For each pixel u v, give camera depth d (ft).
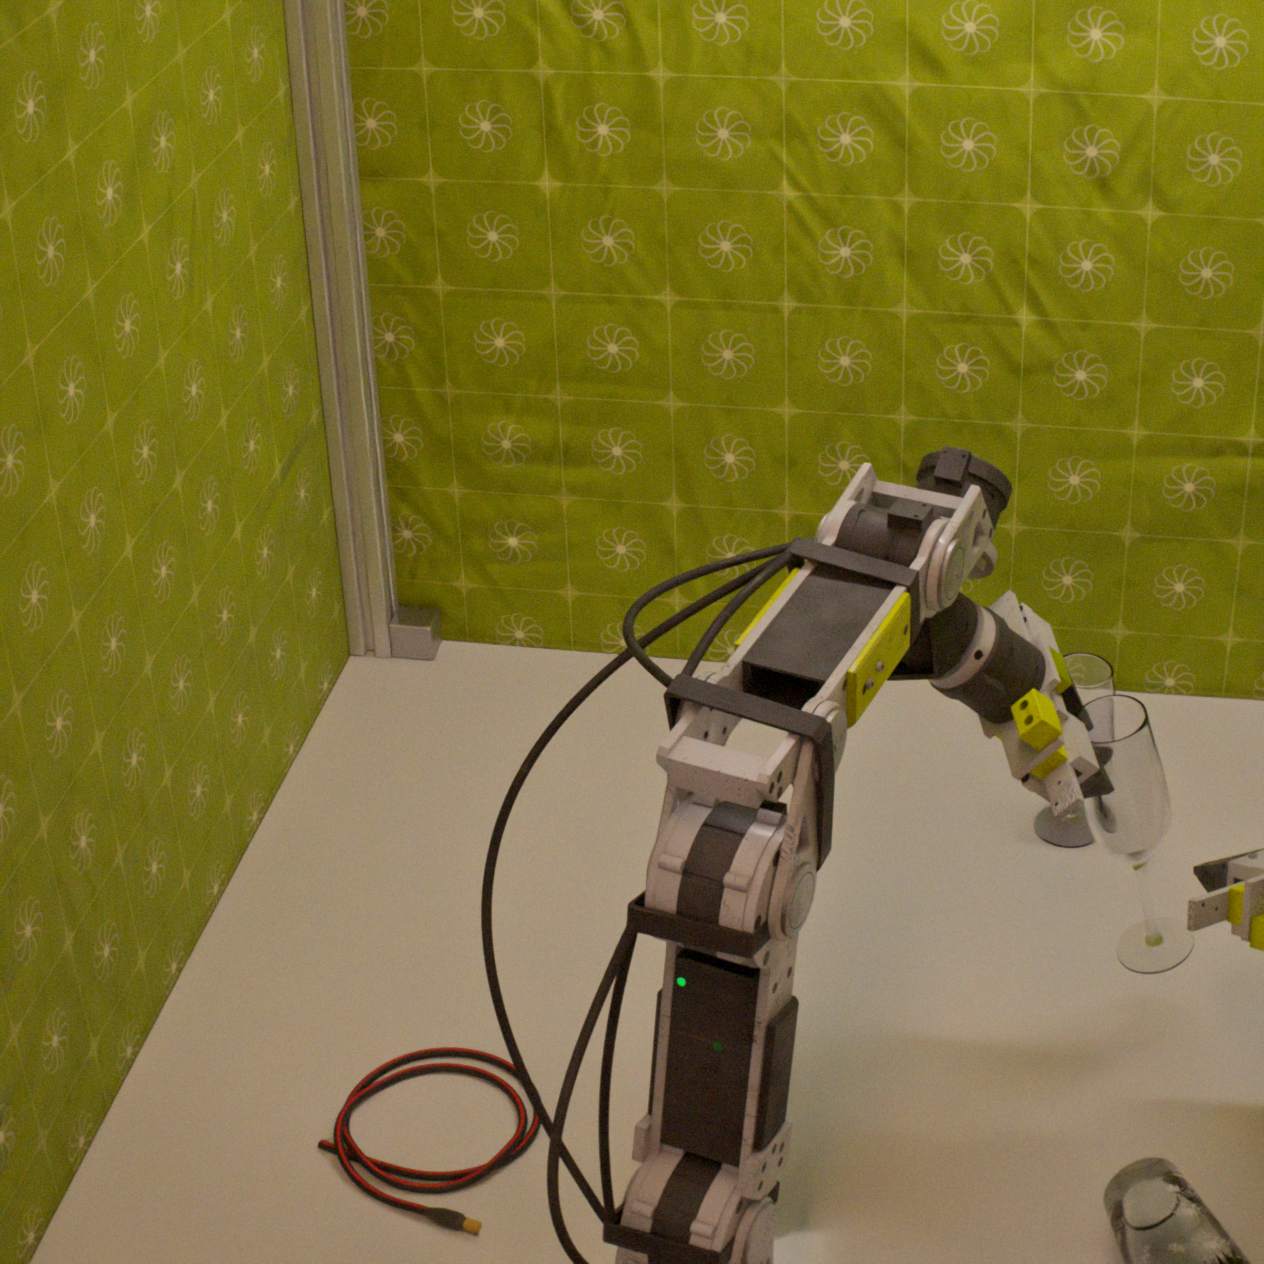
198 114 5.492
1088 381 6.171
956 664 4.660
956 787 6.254
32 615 4.765
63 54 4.712
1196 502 6.271
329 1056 5.424
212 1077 5.367
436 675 6.876
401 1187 5.006
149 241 5.257
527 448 6.658
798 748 3.907
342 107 6.163
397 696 6.786
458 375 6.591
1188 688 6.562
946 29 5.786
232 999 5.619
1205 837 5.981
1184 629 6.471
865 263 6.152
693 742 3.918
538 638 6.969
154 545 5.413
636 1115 5.203
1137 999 5.439
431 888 5.984
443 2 6.050
